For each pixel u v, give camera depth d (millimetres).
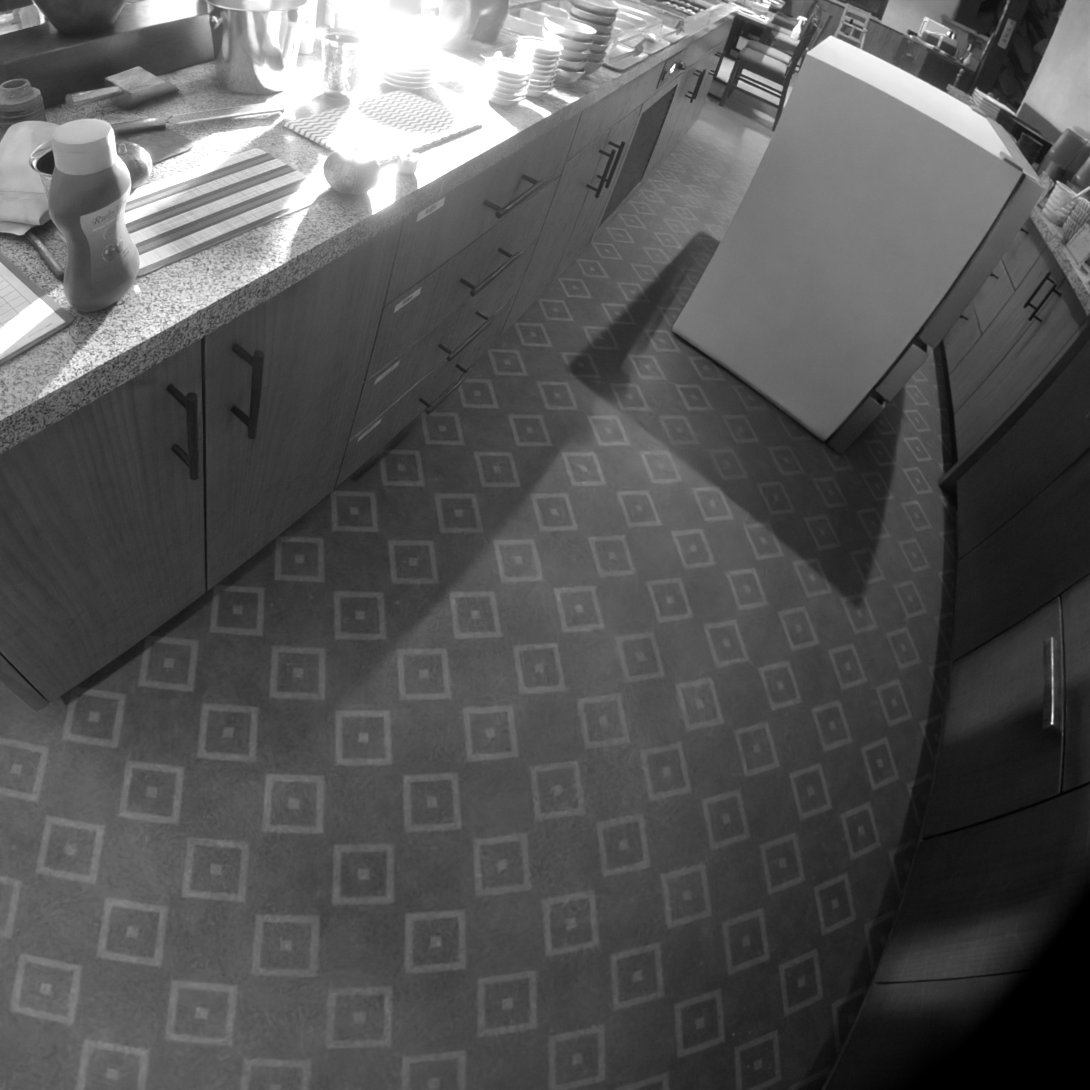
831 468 1262
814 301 1266
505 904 677
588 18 1083
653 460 1370
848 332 1191
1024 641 498
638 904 620
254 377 672
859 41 4844
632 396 1544
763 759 756
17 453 539
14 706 994
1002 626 585
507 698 972
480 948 625
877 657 830
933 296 946
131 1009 586
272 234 689
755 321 1451
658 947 549
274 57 963
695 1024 415
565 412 1516
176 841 813
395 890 726
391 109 962
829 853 559
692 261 2050
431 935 657
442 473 1395
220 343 665
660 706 900
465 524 1284
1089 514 462
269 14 903
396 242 829
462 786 854
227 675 1052
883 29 4681
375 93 1027
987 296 1239
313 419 962
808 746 742
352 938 669
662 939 558
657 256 2073
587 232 1818
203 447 777
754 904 546
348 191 739
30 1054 512
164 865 780
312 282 729
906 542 1026
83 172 490
